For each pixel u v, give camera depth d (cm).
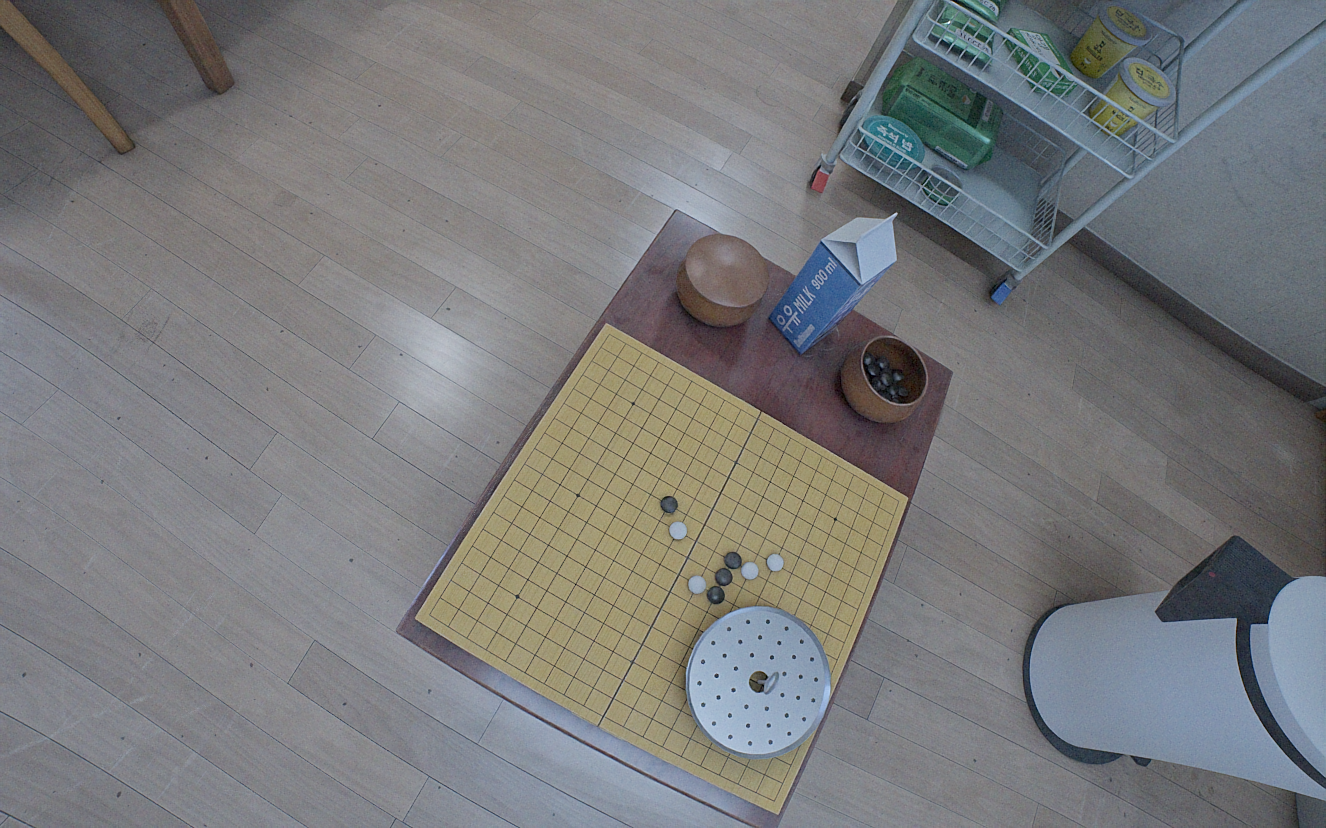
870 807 88.9
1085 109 86.2
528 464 72.6
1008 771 94.5
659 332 83.9
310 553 87.8
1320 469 134.9
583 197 119.9
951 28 90.8
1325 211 109.8
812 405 84.2
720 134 132.9
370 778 78.3
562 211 117.8
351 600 86.7
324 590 86.3
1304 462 134.7
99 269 96.2
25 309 91.2
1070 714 90.8
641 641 67.7
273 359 97.1
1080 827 92.9
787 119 139.0
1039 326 131.4
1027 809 92.6
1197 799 98.4
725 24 148.8
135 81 111.7
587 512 71.9
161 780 72.6
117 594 79.4
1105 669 84.2
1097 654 86.6
